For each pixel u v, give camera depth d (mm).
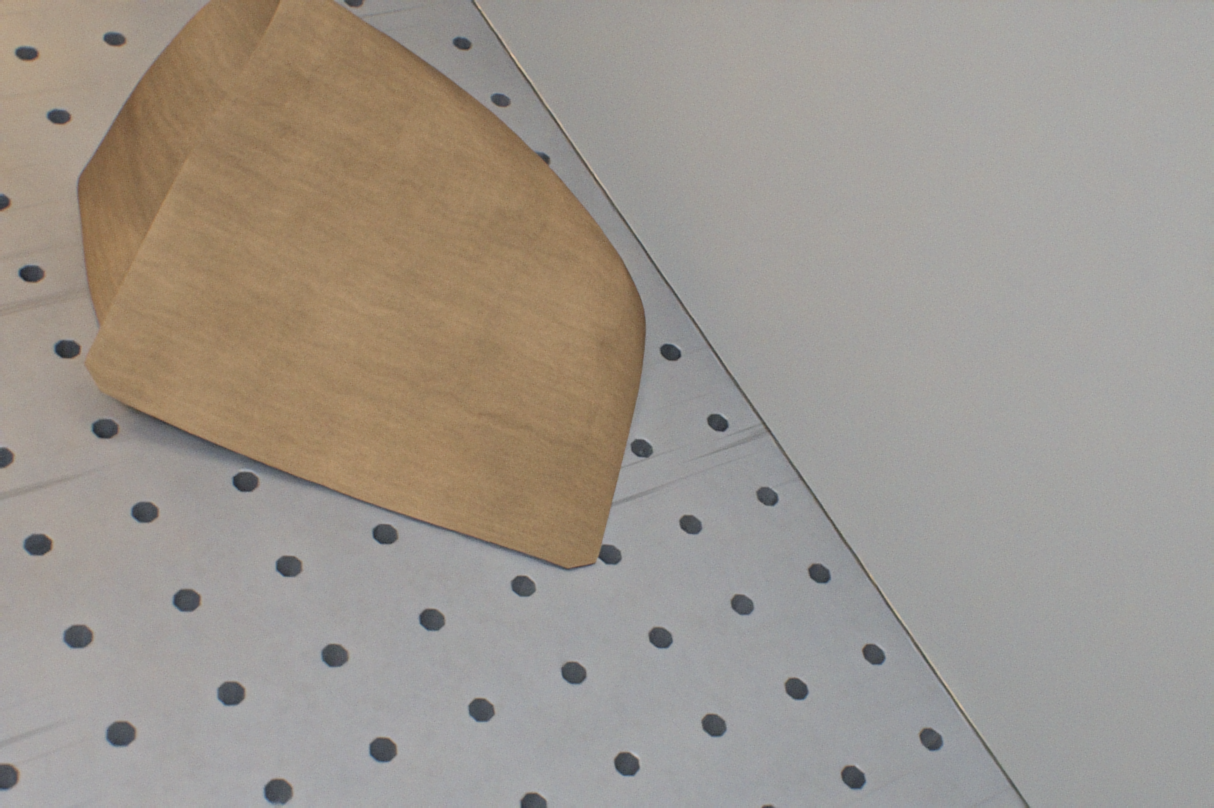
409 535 408
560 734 387
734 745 398
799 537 440
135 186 421
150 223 418
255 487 411
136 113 418
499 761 379
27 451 394
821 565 437
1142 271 334
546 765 382
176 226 400
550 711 390
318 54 389
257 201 403
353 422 415
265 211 405
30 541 384
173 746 361
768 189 430
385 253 416
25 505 386
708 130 445
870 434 422
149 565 385
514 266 430
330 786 365
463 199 419
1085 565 370
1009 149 355
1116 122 329
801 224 422
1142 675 364
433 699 384
